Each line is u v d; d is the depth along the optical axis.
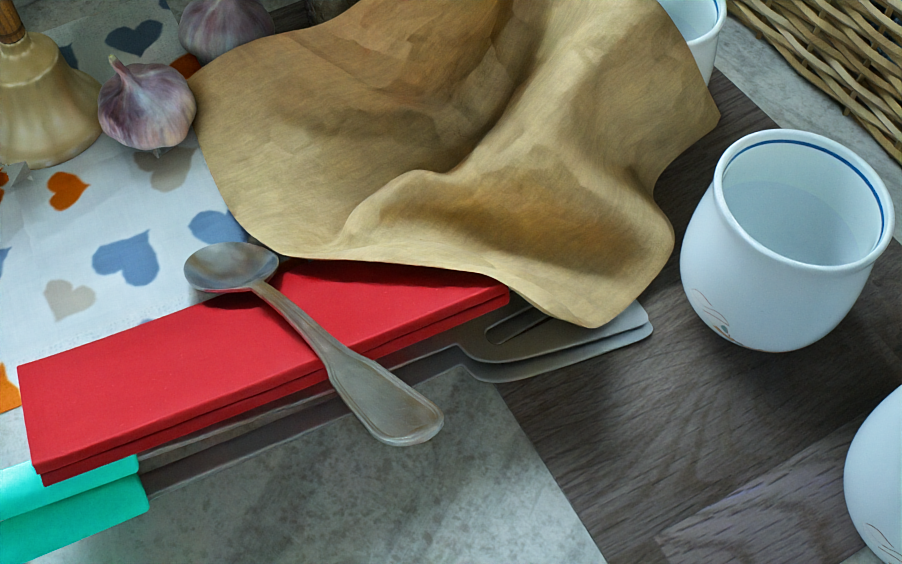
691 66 0.420
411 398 0.311
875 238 0.340
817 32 0.474
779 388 0.380
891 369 0.374
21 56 0.516
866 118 0.457
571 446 0.380
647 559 0.342
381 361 0.402
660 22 0.406
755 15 0.532
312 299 0.408
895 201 0.435
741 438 0.368
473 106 0.489
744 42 0.526
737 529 0.343
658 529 0.349
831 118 0.478
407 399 0.311
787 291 0.340
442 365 0.412
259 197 0.493
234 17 0.547
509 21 0.481
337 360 0.341
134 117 0.507
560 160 0.412
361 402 0.316
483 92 0.488
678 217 0.449
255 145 0.517
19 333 0.463
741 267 0.350
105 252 0.490
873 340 0.385
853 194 0.363
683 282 0.395
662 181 0.466
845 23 0.449
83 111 0.544
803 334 0.354
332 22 0.441
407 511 0.375
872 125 0.458
